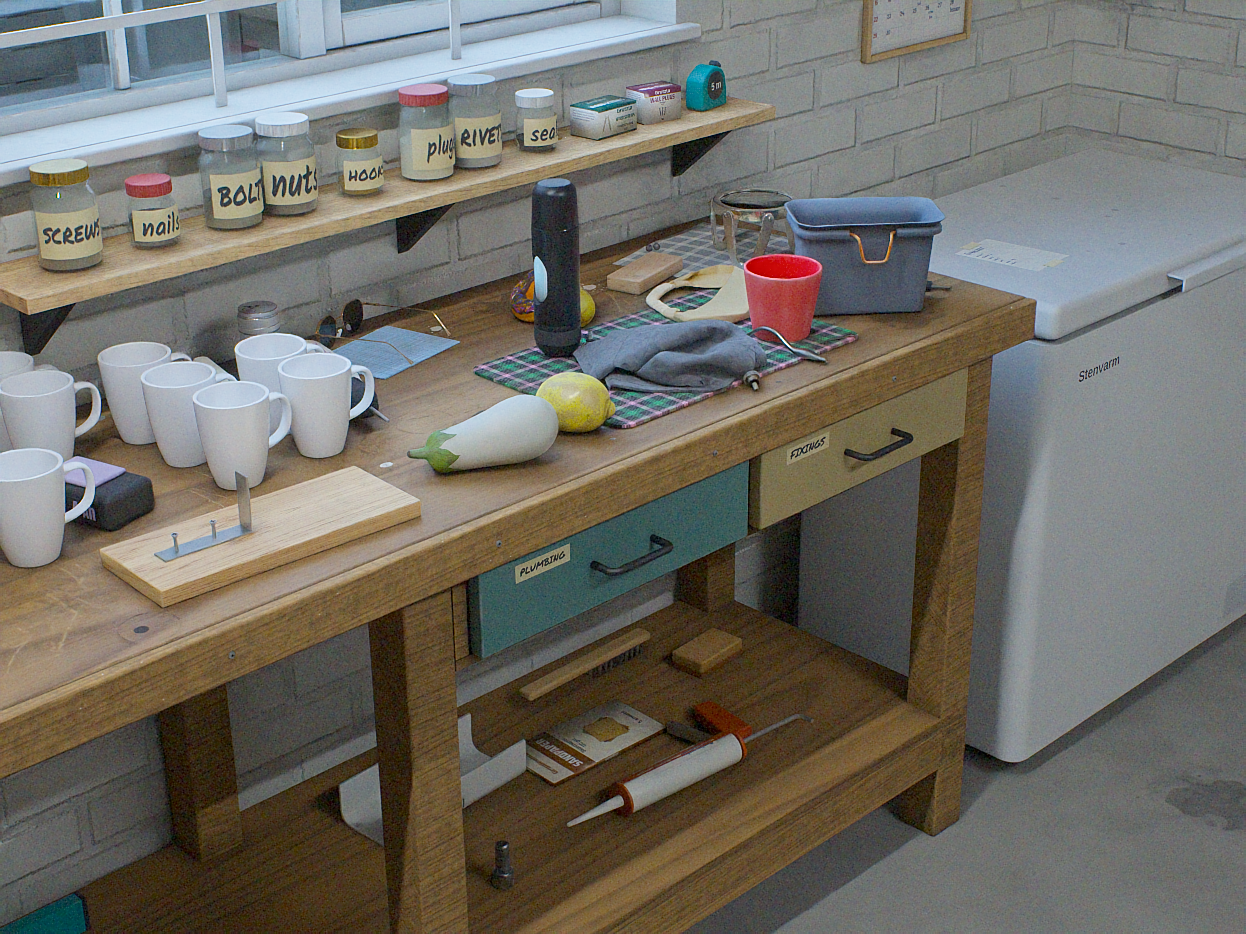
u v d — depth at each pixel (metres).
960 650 2.996
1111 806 3.183
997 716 3.213
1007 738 3.214
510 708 3.060
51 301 2.204
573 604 2.286
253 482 2.192
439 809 2.256
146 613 1.923
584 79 2.898
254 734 2.809
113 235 2.407
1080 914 2.921
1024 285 2.984
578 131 2.827
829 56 3.284
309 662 2.844
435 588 2.079
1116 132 3.791
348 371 2.243
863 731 2.986
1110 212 3.339
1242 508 3.552
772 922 2.911
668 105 2.906
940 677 2.991
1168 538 3.373
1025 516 3.047
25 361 2.296
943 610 2.945
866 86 3.379
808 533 3.408
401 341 2.631
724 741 2.871
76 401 2.438
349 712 2.931
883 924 2.904
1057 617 3.170
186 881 2.649
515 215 2.878
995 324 2.711
